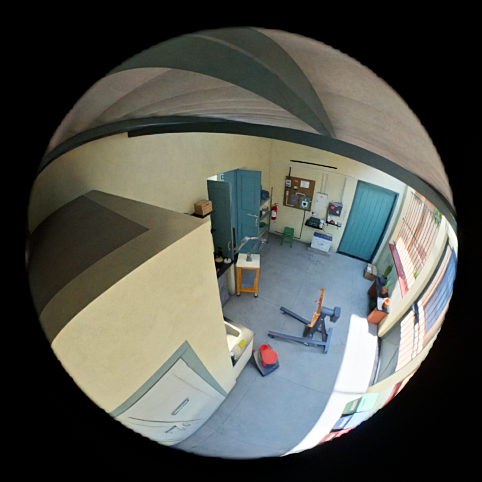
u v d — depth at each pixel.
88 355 0.196
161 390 0.455
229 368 1.207
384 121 0.183
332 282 3.405
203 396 0.904
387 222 3.137
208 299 0.579
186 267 0.430
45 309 0.153
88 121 0.246
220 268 2.636
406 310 1.637
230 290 3.189
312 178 3.707
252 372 1.994
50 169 0.570
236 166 2.860
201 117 0.889
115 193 1.282
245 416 1.422
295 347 2.288
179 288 0.427
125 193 1.376
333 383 1.679
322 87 0.144
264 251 4.404
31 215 0.458
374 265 3.748
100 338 0.232
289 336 2.325
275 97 0.127
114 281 0.262
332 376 1.781
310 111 0.170
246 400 1.635
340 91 0.134
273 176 4.225
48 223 0.568
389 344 1.701
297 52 0.093
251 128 0.665
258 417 1.401
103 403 0.171
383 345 1.879
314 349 2.219
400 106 0.073
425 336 1.471
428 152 0.132
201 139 1.967
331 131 0.482
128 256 0.326
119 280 0.265
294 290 3.288
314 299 3.064
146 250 0.345
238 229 3.900
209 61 0.050
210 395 1.048
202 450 0.744
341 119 0.331
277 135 0.627
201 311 0.559
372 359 1.817
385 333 2.007
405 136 0.169
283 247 4.542
